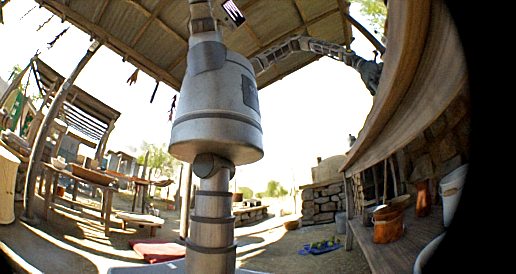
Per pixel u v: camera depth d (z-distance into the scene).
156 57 1.929
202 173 0.429
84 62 1.043
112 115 3.845
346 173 0.863
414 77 0.069
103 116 3.776
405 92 0.103
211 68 0.491
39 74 1.993
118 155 9.276
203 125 0.389
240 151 0.426
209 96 0.437
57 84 2.321
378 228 0.234
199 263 0.269
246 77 0.520
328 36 1.584
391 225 0.174
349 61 0.493
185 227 1.420
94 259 0.412
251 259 0.911
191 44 0.570
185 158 0.540
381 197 0.692
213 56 0.506
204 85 0.465
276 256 0.899
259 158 0.497
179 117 0.449
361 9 2.184
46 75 2.204
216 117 0.397
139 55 1.668
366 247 0.222
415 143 0.341
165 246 0.992
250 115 0.441
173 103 2.010
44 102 1.865
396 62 0.078
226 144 0.377
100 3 1.048
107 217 0.965
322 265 0.506
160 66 2.067
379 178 0.806
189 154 0.484
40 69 1.962
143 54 1.845
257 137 0.425
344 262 0.406
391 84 0.106
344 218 0.996
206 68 0.493
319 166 2.359
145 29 1.440
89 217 0.821
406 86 0.093
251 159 0.510
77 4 0.908
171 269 0.384
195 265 0.268
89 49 1.050
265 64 0.878
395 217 0.177
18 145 0.443
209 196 0.392
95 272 0.293
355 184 1.230
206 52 0.510
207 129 0.381
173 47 1.828
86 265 0.304
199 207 0.386
